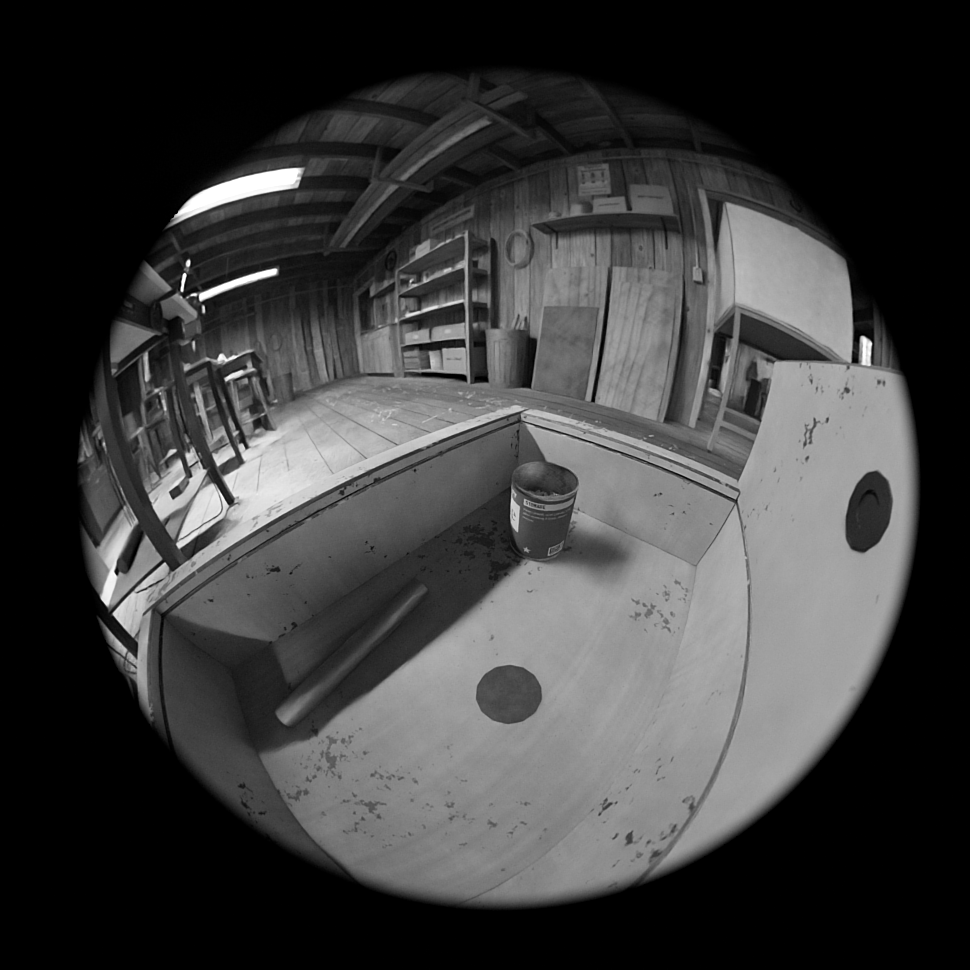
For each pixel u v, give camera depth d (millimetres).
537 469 413
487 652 266
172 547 163
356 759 118
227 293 1330
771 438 176
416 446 354
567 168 743
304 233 1224
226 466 986
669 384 1323
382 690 206
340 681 193
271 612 211
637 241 969
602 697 202
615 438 389
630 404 1555
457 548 421
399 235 2254
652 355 1323
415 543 407
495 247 1696
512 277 1805
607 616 300
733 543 227
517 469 386
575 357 1718
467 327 1995
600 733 162
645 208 639
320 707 162
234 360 1116
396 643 266
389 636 273
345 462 920
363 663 232
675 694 157
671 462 329
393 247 2484
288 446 1148
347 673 203
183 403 312
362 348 3611
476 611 318
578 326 1604
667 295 1063
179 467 1138
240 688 122
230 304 1767
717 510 293
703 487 302
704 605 234
